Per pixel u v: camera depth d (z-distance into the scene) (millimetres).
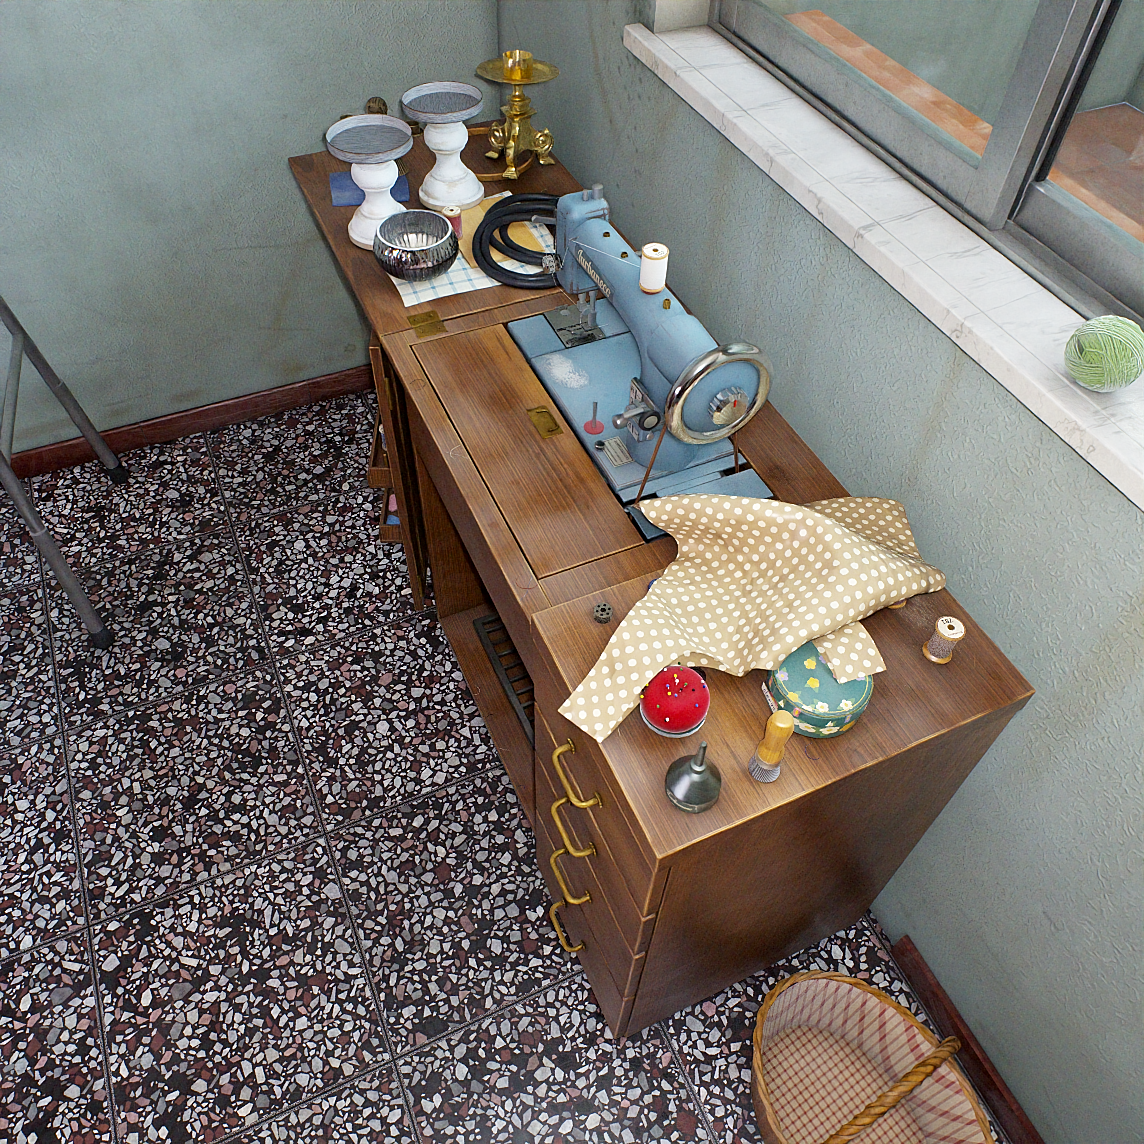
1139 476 828
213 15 1707
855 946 1583
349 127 1456
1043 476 967
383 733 1812
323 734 1807
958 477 1084
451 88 1540
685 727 922
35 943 1549
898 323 1097
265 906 1598
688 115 1373
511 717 1753
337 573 2057
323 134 1942
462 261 1494
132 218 1902
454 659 1924
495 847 1675
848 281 1157
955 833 1313
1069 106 971
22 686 1856
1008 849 1214
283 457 2278
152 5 1657
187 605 1991
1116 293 979
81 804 1704
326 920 1586
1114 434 857
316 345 2298
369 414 2384
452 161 1549
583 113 1689
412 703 1856
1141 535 880
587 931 1328
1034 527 1000
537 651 1067
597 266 1170
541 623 1027
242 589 2022
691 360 1034
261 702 1848
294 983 1521
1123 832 1019
